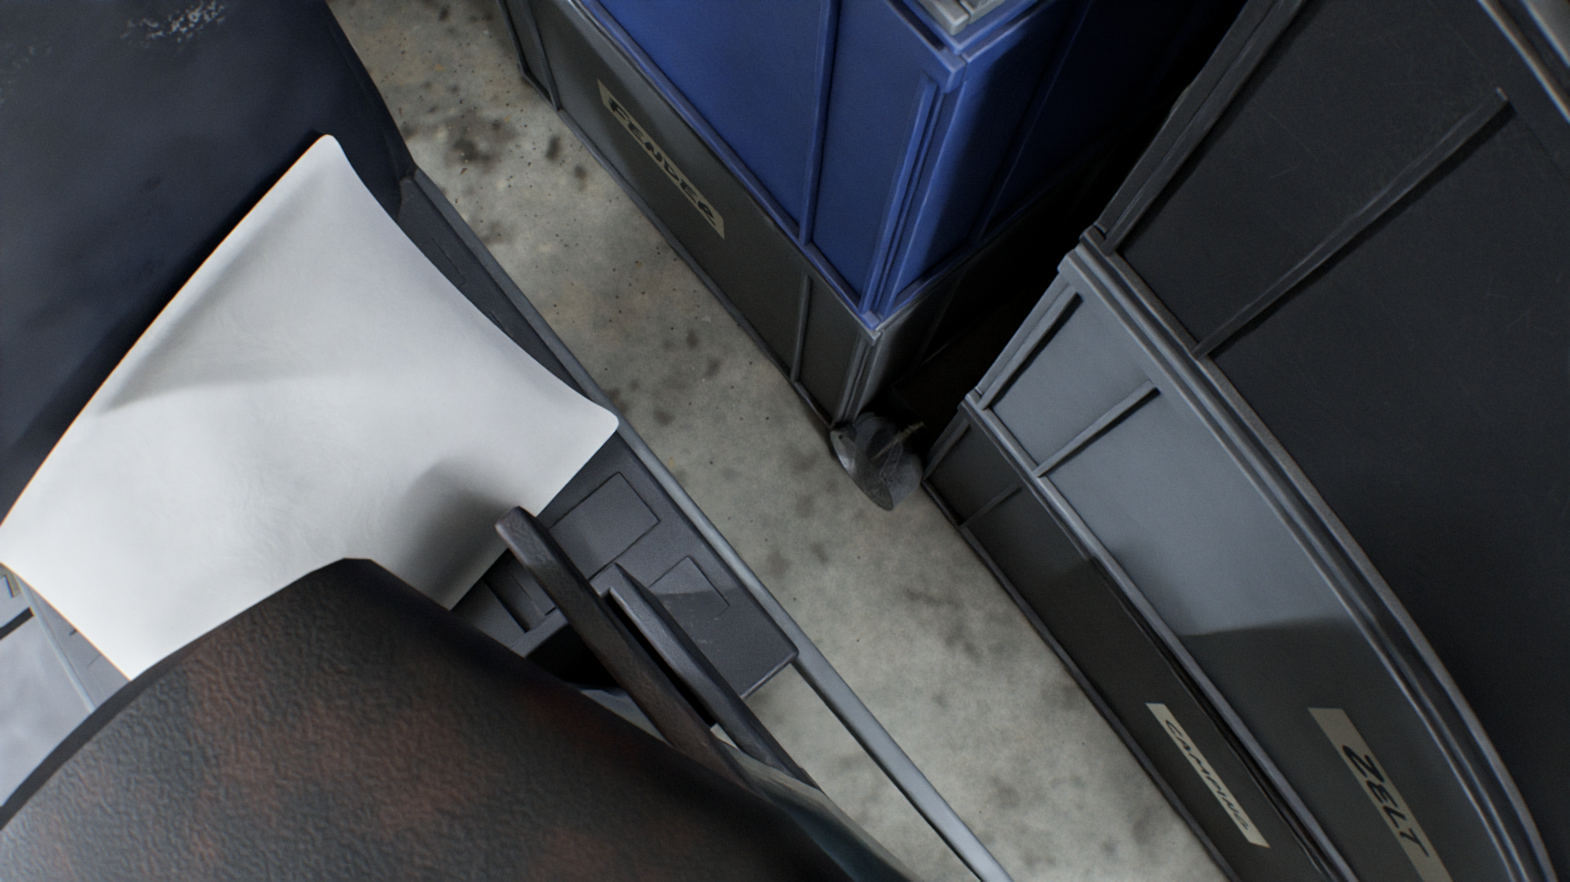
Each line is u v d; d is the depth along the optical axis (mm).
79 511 584
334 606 230
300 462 597
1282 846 736
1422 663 402
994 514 856
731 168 670
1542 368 256
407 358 617
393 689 222
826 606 959
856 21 419
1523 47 190
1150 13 506
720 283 972
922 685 948
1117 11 465
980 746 939
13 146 488
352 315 608
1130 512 607
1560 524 283
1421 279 284
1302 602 488
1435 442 324
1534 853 383
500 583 689
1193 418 458
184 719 213
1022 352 573
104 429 597
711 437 983
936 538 969
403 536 626
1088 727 941
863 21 414
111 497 583
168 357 601
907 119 442
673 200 905
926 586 962
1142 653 754
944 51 371
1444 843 488
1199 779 822
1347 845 622
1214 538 532
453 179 1024
